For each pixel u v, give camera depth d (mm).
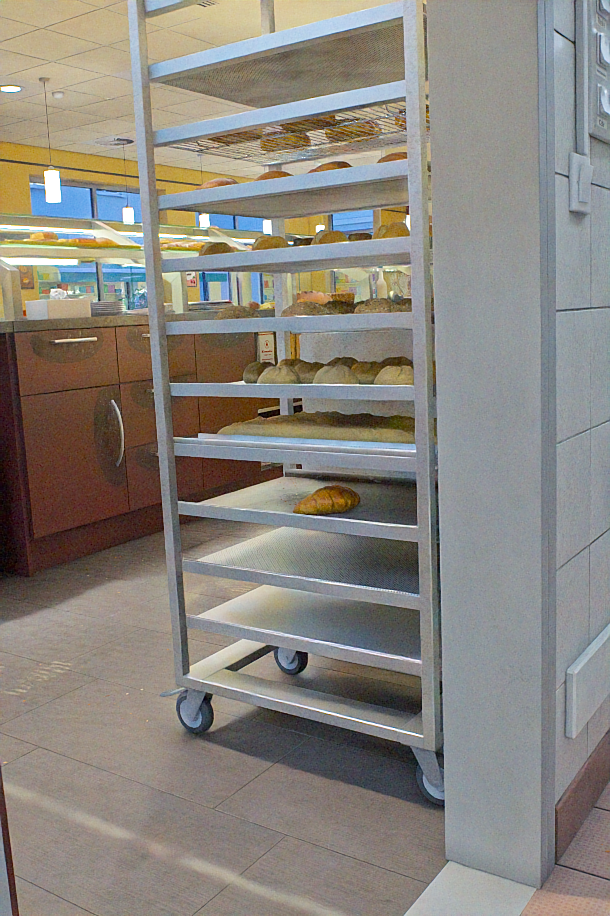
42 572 3344
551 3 1238
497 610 1372
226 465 4158
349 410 2243
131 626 2717
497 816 1429
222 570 1852
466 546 1385
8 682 2328
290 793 1731
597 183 1473
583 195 1375
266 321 1690
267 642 1815
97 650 2530
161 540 3747
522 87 1224
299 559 1944
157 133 1765
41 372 3251
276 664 2375
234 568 1833
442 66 1283
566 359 1385
